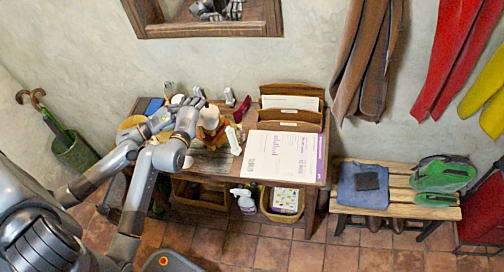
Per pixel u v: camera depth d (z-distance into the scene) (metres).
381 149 1.426
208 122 1.028
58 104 1.656
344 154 1.520
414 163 1.451
